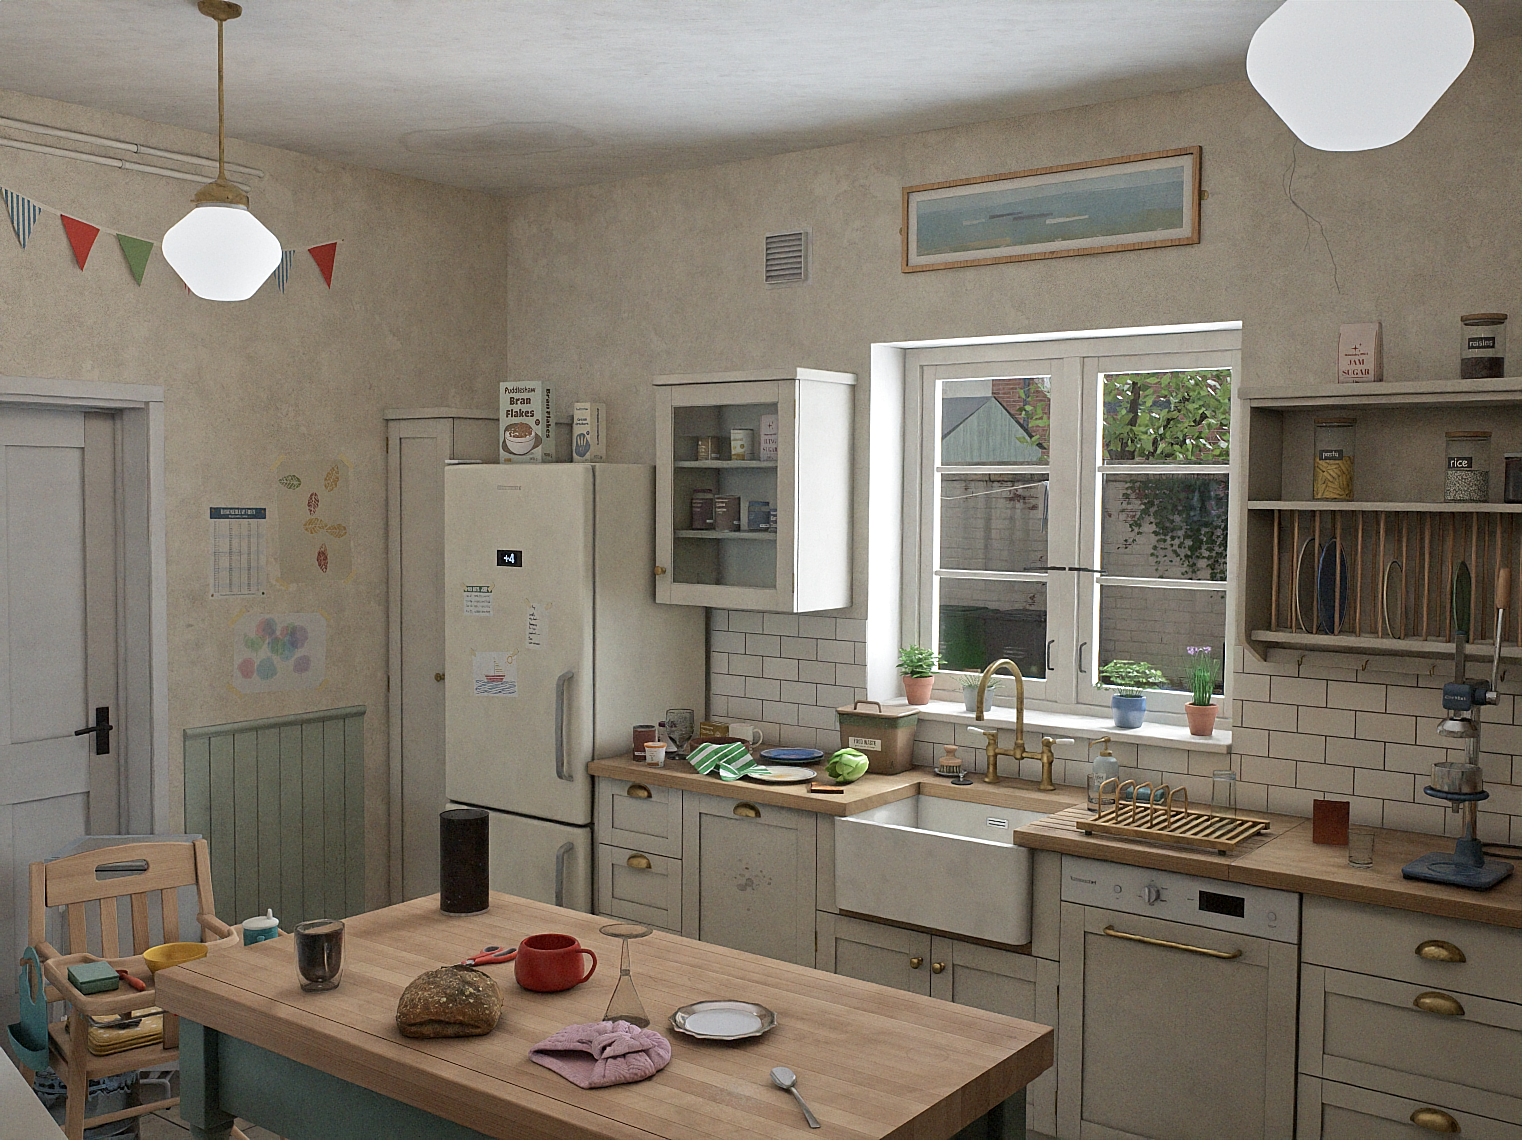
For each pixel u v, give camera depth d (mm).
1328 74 1789
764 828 4377
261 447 4939
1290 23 1799
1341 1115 3405
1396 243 3825
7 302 4256
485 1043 2339
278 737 5023
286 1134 2539
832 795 4249
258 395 4923
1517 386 3413
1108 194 4282
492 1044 2335
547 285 5658
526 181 5460
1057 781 4444
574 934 2912
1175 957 3620
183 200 4682
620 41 3737
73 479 4608
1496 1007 3192
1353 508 3652
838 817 4155
